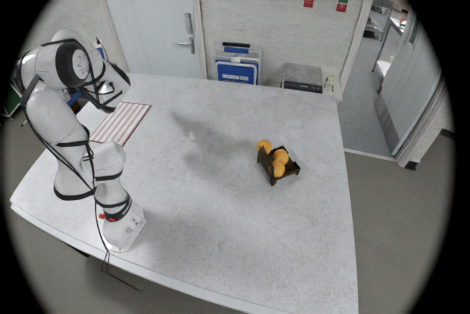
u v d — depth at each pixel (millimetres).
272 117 1311
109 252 816
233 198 968
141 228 892
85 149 571
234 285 745
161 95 1518
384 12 5874
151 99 1493
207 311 1434
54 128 465
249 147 1162
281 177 979
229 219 906
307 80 1559
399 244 1623
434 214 1746
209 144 1189
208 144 1190
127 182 1049
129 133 1272
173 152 1163
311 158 1095
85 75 489
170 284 756
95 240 862
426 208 1797
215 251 825
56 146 497
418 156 1982
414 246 1592
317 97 1426
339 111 2737
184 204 960
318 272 755
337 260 776
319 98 1419
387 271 1503
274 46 1701
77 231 888
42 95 430
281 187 994
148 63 2166
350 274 739
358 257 1598
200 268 787
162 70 2185
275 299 709
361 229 1741
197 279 762
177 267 791
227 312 1425
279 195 968
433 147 2280
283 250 815
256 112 1349
